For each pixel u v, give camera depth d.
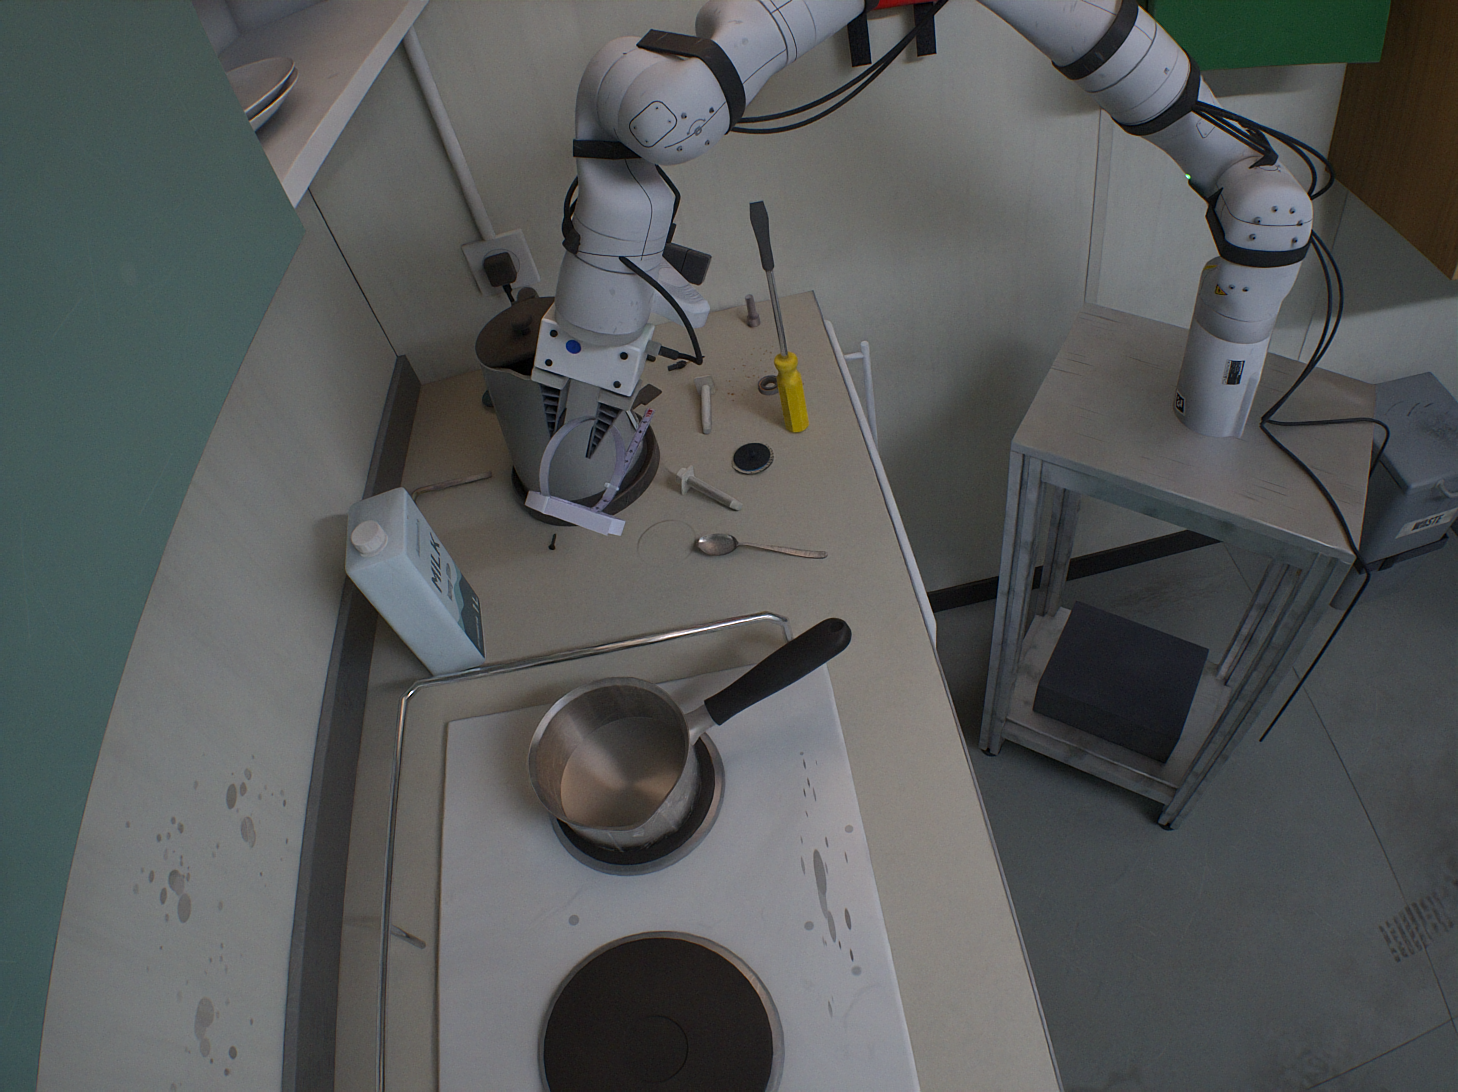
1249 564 1.763
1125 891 1.377
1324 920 1.246
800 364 1.093
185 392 0.270
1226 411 0.891
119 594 0.218
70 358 0.211
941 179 1.090
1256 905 1.299
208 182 0.298
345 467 0.961
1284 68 0.988
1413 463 1.308
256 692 0.691
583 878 0.688
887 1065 0.551
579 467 0.927
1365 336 1.396
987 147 1.060
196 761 0.586
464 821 0.740
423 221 1.033
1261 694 1.025
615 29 0.891
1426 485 1.283
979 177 1.093
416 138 0.949
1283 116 1.046
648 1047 0.578
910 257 1.179
